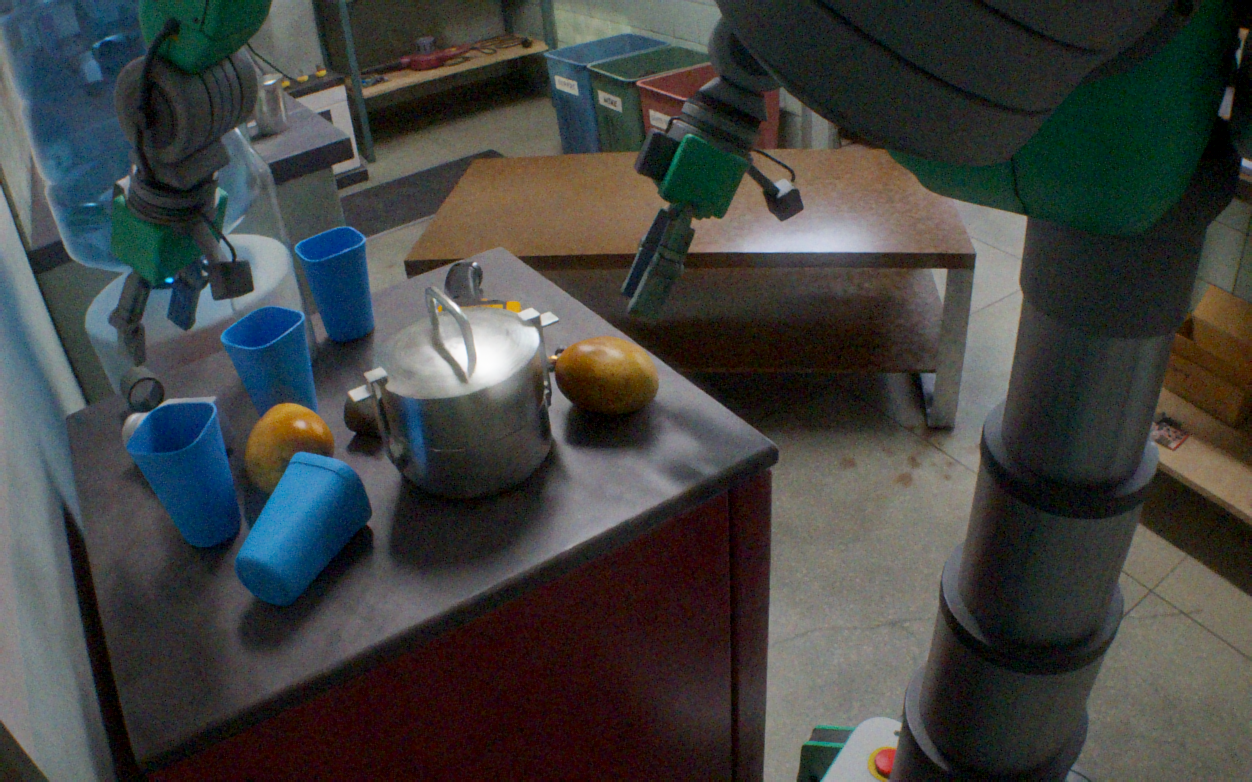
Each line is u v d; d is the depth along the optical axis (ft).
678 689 2.703
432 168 12.186
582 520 2.246
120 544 2.280
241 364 2.453
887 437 6.857
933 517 6.127
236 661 1.940
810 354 6.850
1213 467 5.324
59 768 1.538
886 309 7.298
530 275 3.297
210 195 1.972
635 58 10.479
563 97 10.937
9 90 5.281
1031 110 0.675
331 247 2.999
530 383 2.257
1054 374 1.711
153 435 2.185
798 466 6.672
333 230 2.979
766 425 7.089
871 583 5.704
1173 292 1.529
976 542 2.064
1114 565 1.916
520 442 2.287
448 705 2.184
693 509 2.357
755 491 2.470
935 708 2.362
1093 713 4.724
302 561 2.028
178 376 2.954
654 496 2.297
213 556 2.224
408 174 12.085
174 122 1.719
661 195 2.372
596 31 12.450
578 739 2.543
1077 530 1.825
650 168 2.322
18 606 1.765
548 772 2.540
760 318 7.314
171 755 1.767
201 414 2.209
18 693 1.502
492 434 2.223
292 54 12.572
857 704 4.982
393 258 10.005
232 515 2.252
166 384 2.919
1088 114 0.978
